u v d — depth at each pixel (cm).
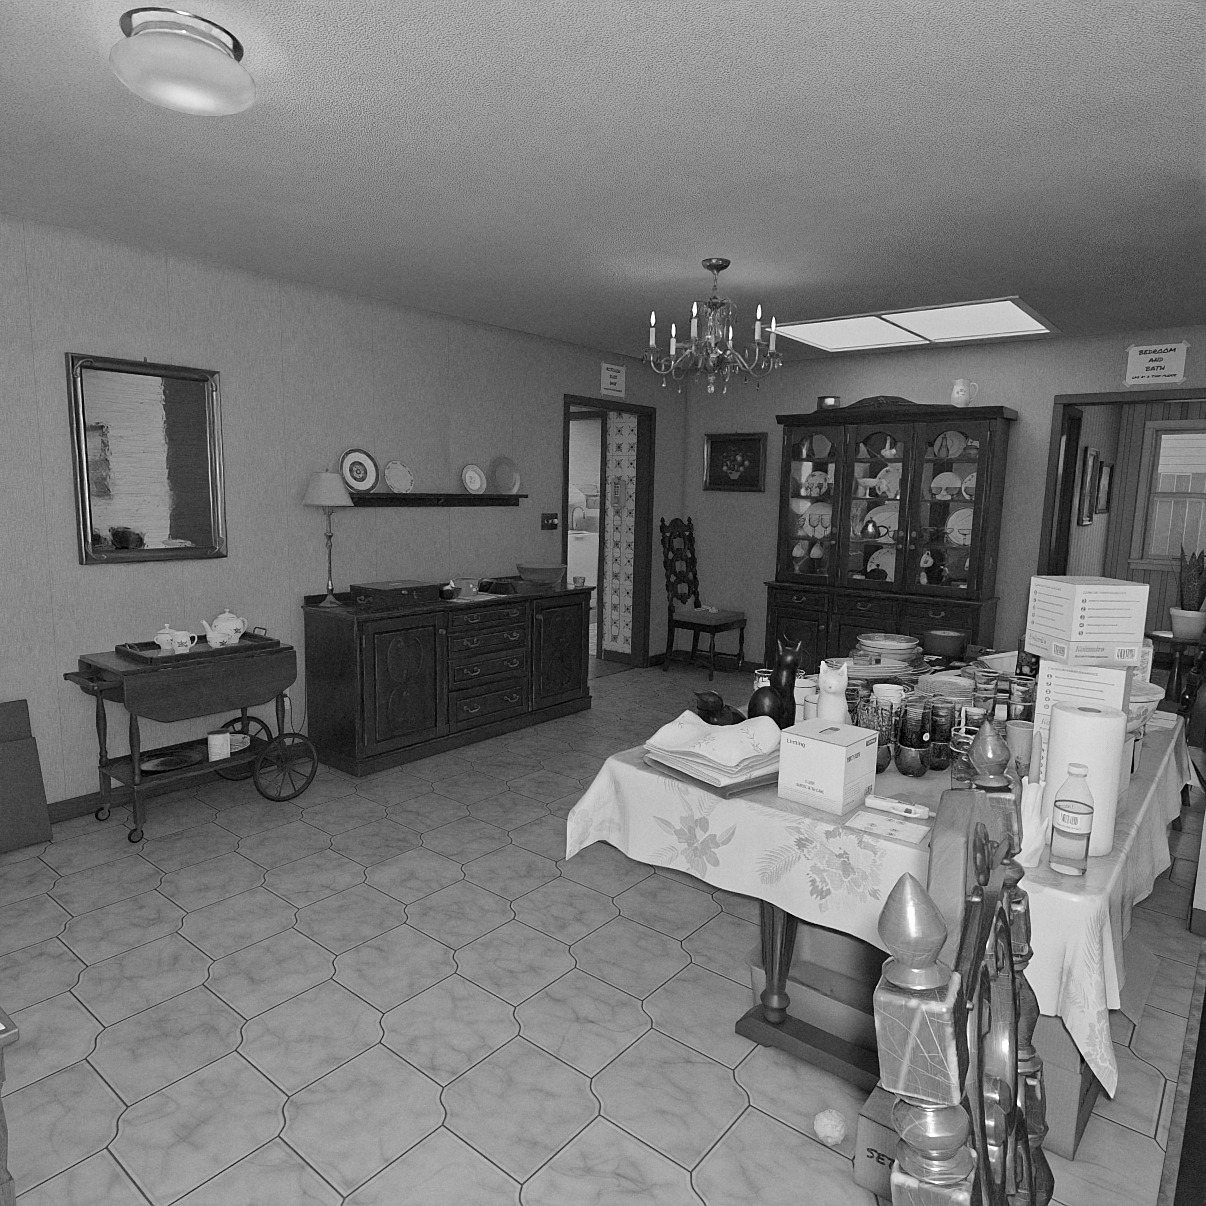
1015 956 80.2
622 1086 203.5
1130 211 285.3
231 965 250.5
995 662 287.1
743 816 188.1
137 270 352.7
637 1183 175.3
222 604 396.8
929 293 407.0
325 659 420.6
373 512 457.7
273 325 401.8
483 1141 185.5
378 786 400.4
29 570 333.7
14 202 302.5
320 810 369.7
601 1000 237.3
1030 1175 75.8
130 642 366.3
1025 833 156.8
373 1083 202.7
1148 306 424.8
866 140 232.4
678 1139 187.4
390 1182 174.2
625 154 245.8
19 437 326.3
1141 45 181.1
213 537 388.9
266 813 365.1
